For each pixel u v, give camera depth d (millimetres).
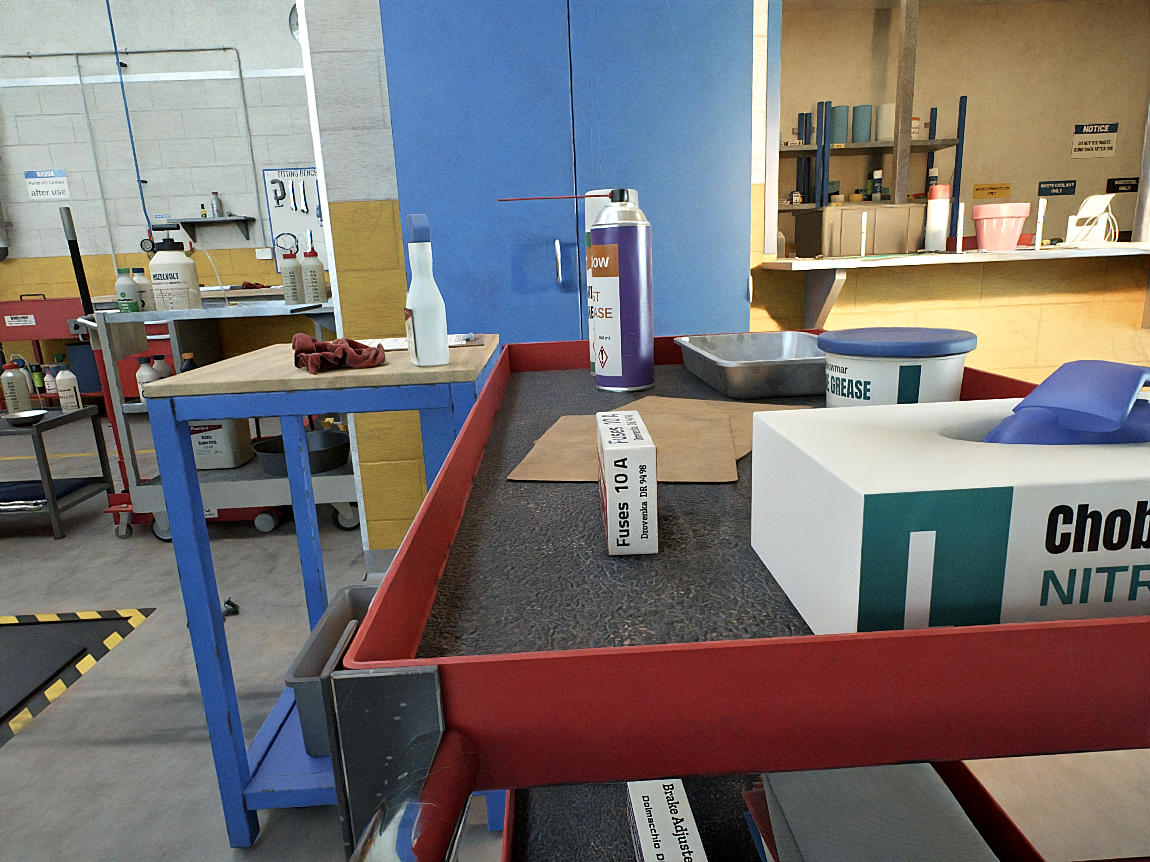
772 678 204
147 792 1465
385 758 201
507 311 1798
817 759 211
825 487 257
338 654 205
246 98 5349
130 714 1730
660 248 1776
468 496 465
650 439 357
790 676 204
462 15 1639
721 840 641
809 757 211
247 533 2902
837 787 630
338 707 197
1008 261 2263
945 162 5642
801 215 2698
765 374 711
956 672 206
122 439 2707
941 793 617
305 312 2281
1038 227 2012
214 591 1205
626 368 787
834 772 647
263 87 5336
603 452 352
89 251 5561
